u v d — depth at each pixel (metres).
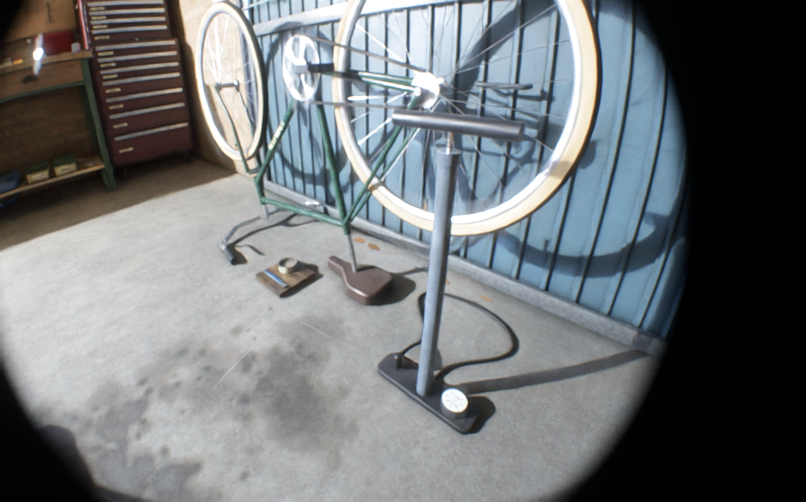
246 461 0.609
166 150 2.510
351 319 0.973
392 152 1.244
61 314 1.016
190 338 0.926
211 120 1.666
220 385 0.779
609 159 0.720
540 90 0.809
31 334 0.916
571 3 0.466
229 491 0.555
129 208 1.872
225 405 0.728
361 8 0.798
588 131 0.507
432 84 0.675
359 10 0.800
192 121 2.791
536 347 0.820
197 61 1.585
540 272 0.942
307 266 1.240
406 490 0.547
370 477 0.574
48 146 2.262
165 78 2.369
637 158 0.678
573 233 0.842
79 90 2.330
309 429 0.671
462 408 0.653
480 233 0.719
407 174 1.220
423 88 0.688
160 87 2.361
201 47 1.528
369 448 0.627
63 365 0.816
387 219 1.363
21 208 1.988
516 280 0.989
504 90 0.880
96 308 1.049
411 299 1.040
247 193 1.993
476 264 1.084
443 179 0.524
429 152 1.123
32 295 1.107
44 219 1.788
